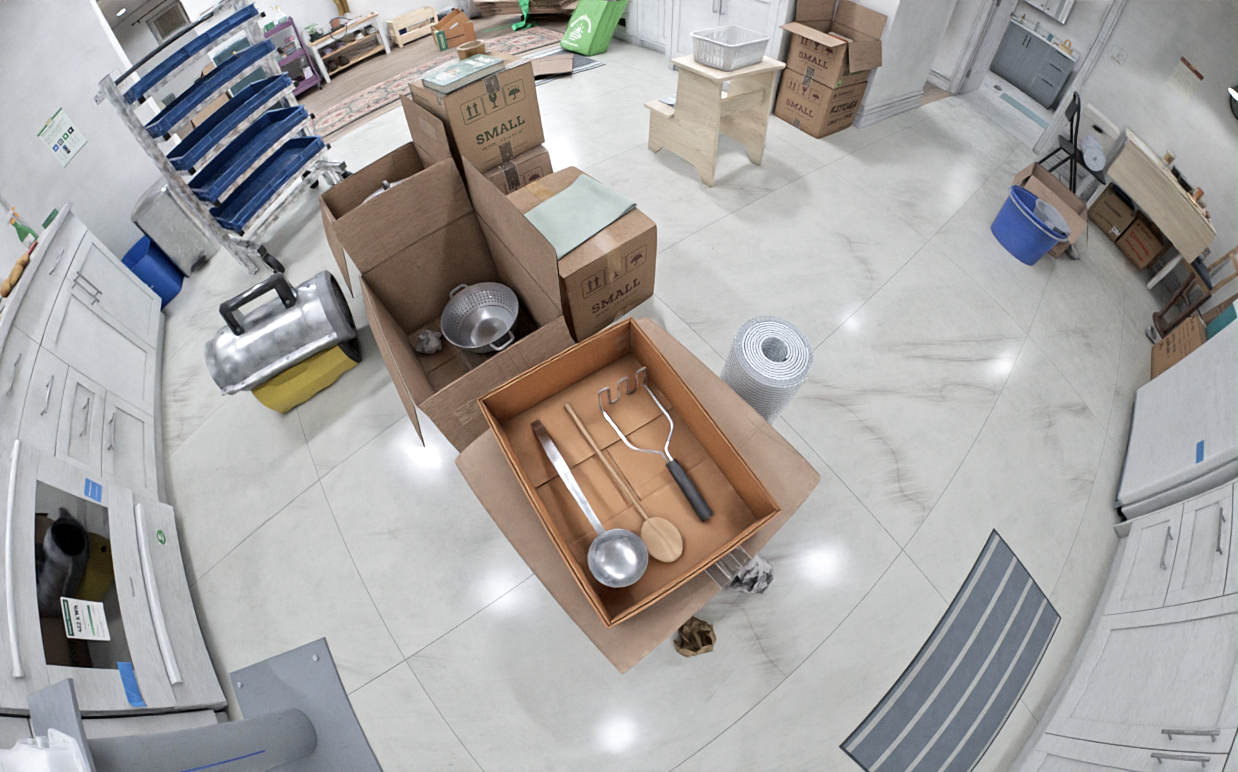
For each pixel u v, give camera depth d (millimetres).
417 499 1062
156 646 580
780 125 1863
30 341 487
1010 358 1204
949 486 1015
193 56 685
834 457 1080
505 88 1019
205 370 1298
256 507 1041
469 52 1007
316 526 1022
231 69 868
